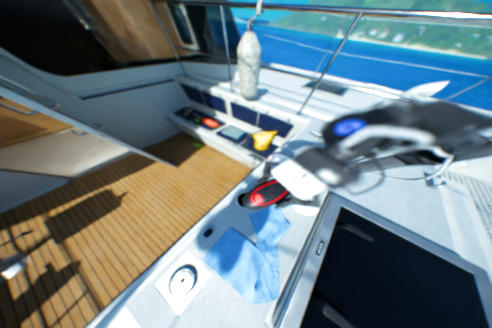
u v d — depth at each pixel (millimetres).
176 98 1580
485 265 516
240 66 758
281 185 252
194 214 1192
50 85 856
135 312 290
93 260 933
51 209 1141
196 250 373
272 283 335
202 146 1791
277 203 239
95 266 912
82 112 1057
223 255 367
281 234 401
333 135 123
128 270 910
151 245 1014
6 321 734
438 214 498
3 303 776
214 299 311
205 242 387
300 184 188
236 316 295
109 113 1194
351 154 152
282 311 288
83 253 955
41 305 781
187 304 303
